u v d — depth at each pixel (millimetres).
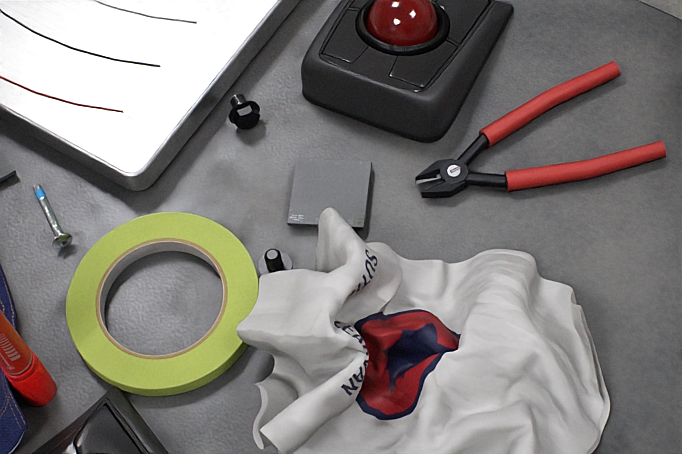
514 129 846
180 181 857
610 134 846
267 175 854
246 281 804
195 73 893
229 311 795
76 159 863
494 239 817
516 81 872
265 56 900
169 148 849
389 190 840
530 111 847
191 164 863
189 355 783
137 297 819
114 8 927
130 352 788
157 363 783
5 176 863
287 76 890
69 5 933
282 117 874
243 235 834
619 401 759
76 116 885
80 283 813
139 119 879
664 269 797
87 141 874
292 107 877
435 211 830
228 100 885
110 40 914
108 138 874
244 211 842
